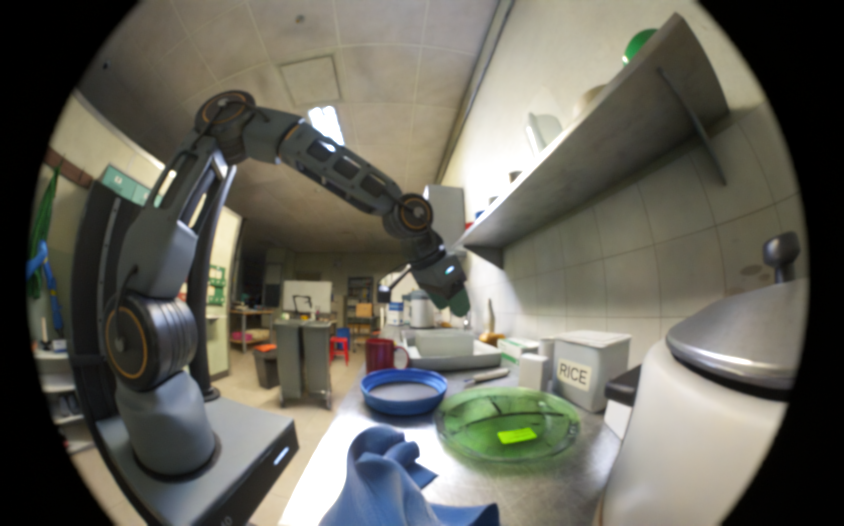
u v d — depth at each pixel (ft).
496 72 2.480
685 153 0.364
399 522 0.287
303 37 2.091
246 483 0.353
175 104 1.837
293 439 0.827
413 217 0.951
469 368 1.809
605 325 1.181
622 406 0.481
